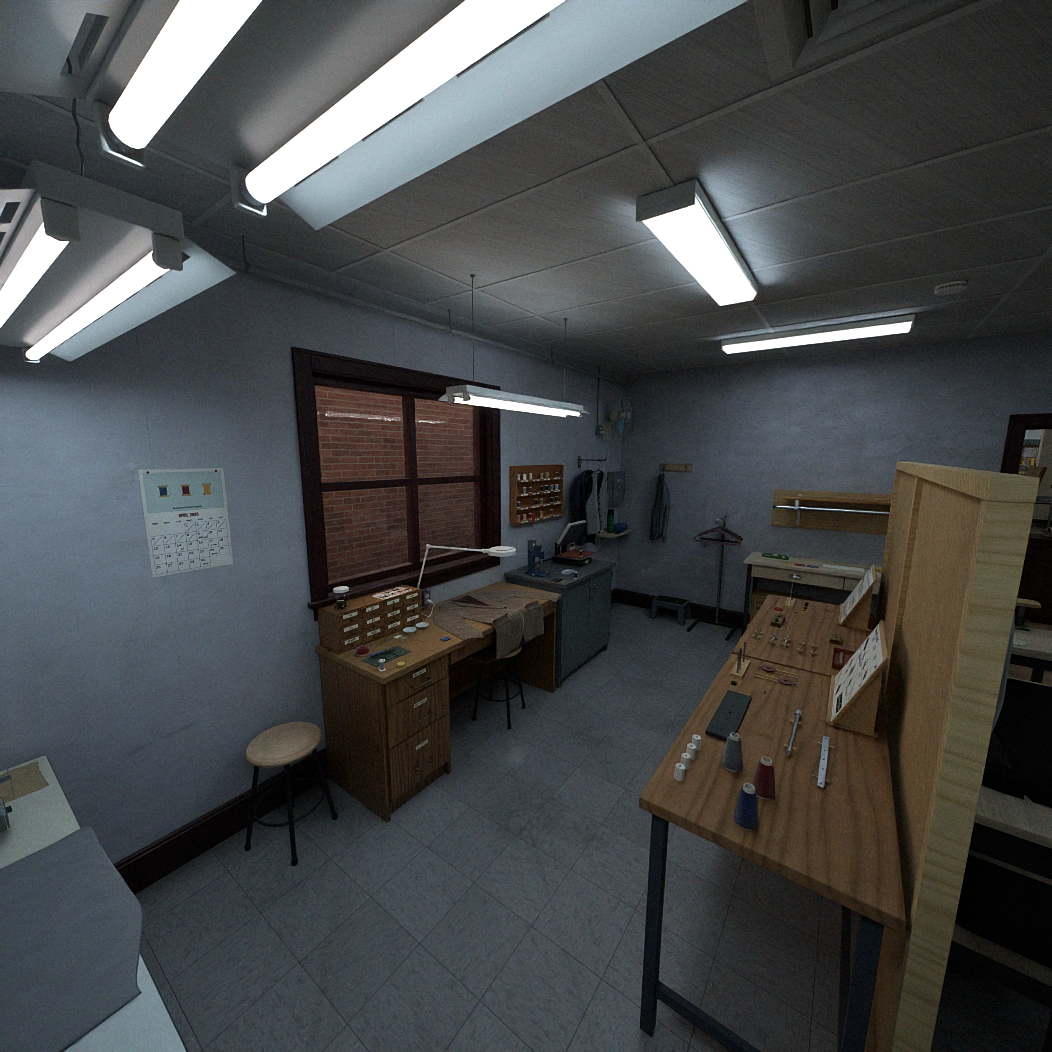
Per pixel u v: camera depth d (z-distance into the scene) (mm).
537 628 3091
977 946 1483
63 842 1248
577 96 1170
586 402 4590
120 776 1828
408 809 2353
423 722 2378
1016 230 1857
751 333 3447
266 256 2070
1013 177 1504
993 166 1447
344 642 2365
